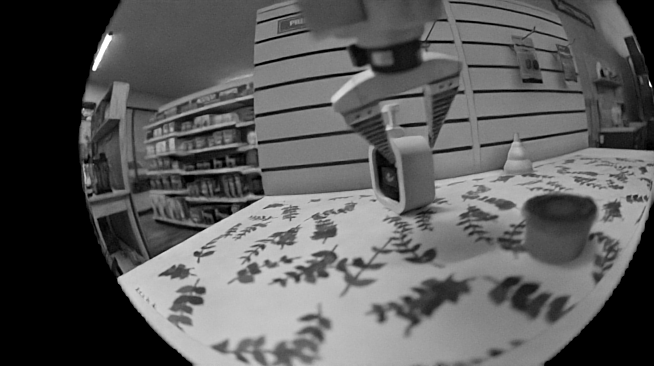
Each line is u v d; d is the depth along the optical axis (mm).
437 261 150
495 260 129
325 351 66
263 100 458
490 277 111
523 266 108
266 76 456
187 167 1912
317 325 88
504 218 196
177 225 1860
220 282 120
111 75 1141
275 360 53
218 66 2702
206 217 1850
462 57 453
